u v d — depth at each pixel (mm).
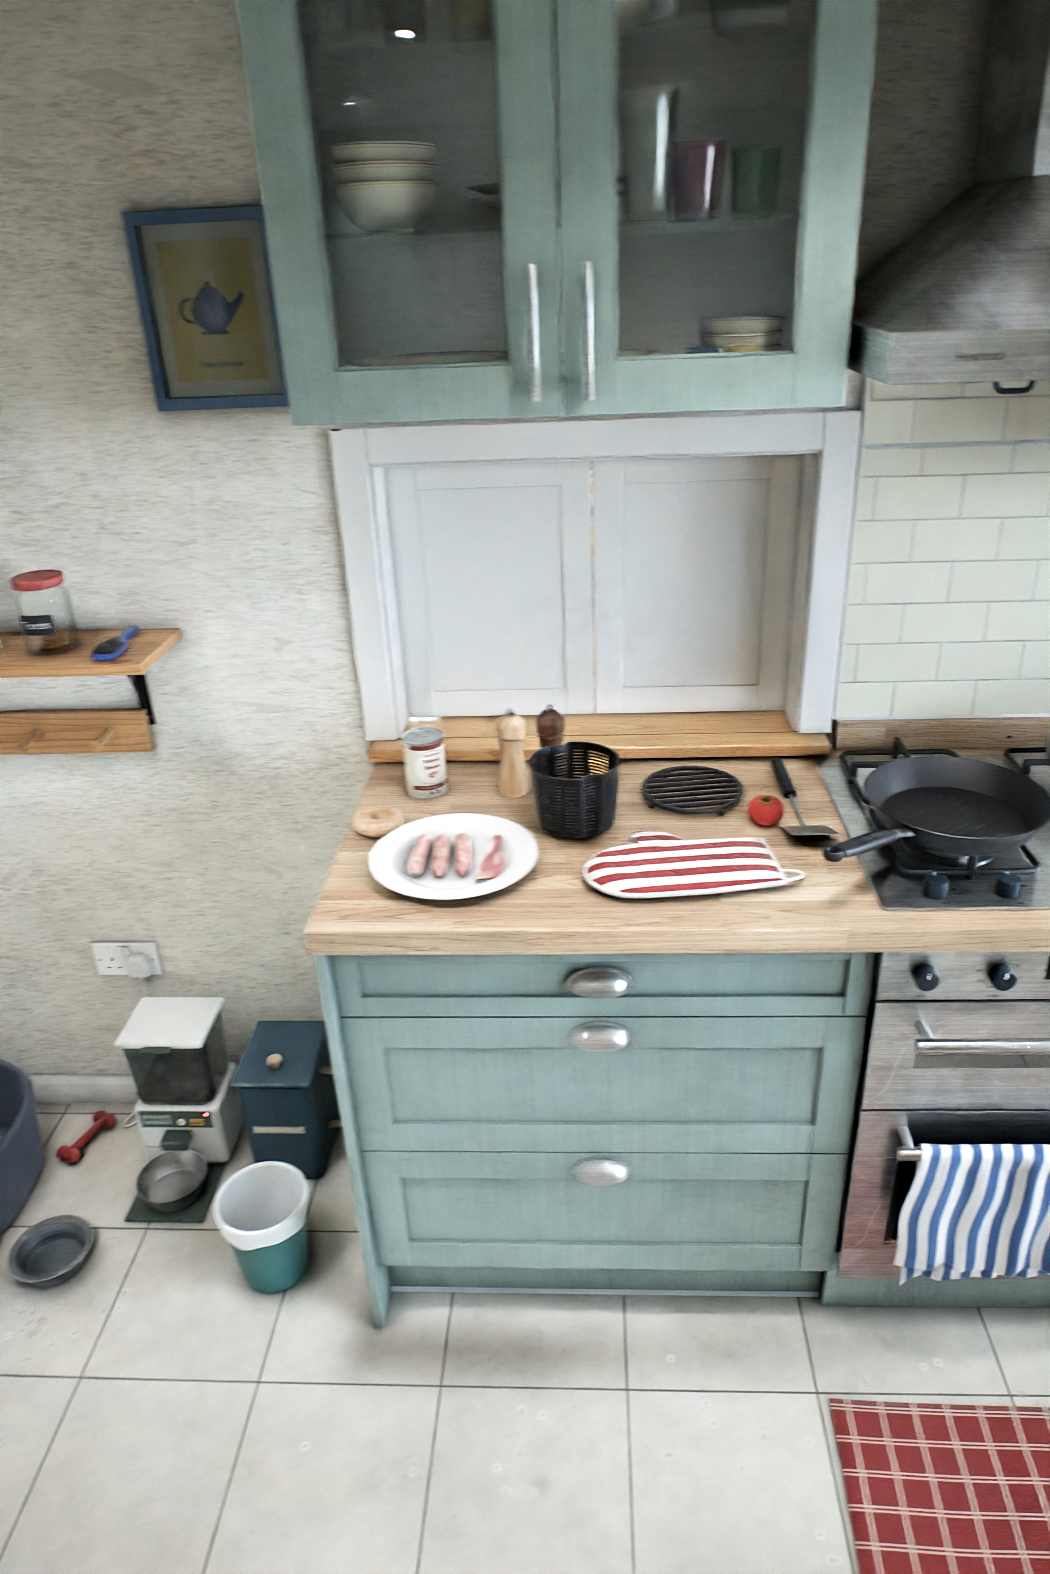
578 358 1433
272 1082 2158
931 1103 1646
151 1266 2100
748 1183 1778
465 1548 1613
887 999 1558
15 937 2327
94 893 2263
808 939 1492
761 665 2058
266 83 1303
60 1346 1947
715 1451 1730
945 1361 1854
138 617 1972
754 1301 1977
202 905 2264
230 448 1823
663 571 1985
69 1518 1672
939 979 1537
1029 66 1371
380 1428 1787
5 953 2349
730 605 2009
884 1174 1719
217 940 2305
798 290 1385
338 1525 1650
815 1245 1828
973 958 1518
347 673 2004
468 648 2073
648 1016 1620
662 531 1951
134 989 2378
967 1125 1663
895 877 1588
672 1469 1707
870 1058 1610
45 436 1827
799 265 1372
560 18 1259
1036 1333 1894
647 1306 1977
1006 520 1808
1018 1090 1626
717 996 1594
